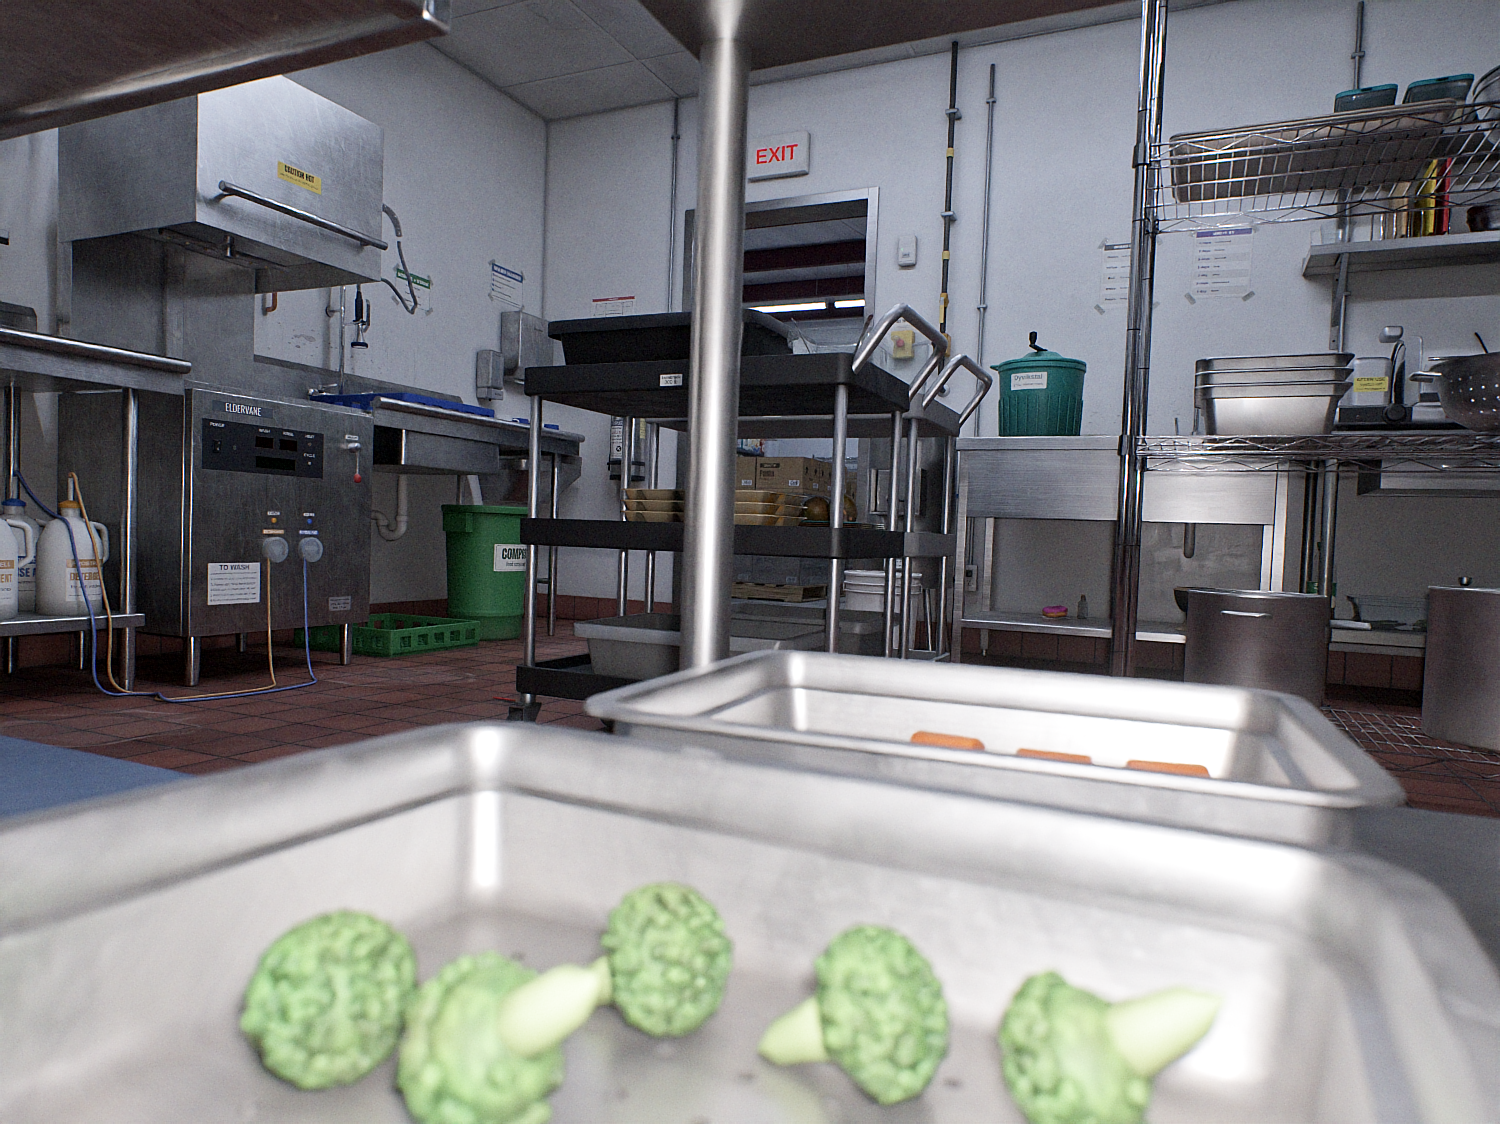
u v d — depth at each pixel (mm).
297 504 3042
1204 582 3930
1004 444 3625
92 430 2901
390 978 242
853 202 4547
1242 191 2011
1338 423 3139
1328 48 3716
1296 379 1773
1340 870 245
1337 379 1747
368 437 3289
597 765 354
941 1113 237
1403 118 1692
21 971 229
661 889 275
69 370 2423
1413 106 1680
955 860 294
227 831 283
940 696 608
